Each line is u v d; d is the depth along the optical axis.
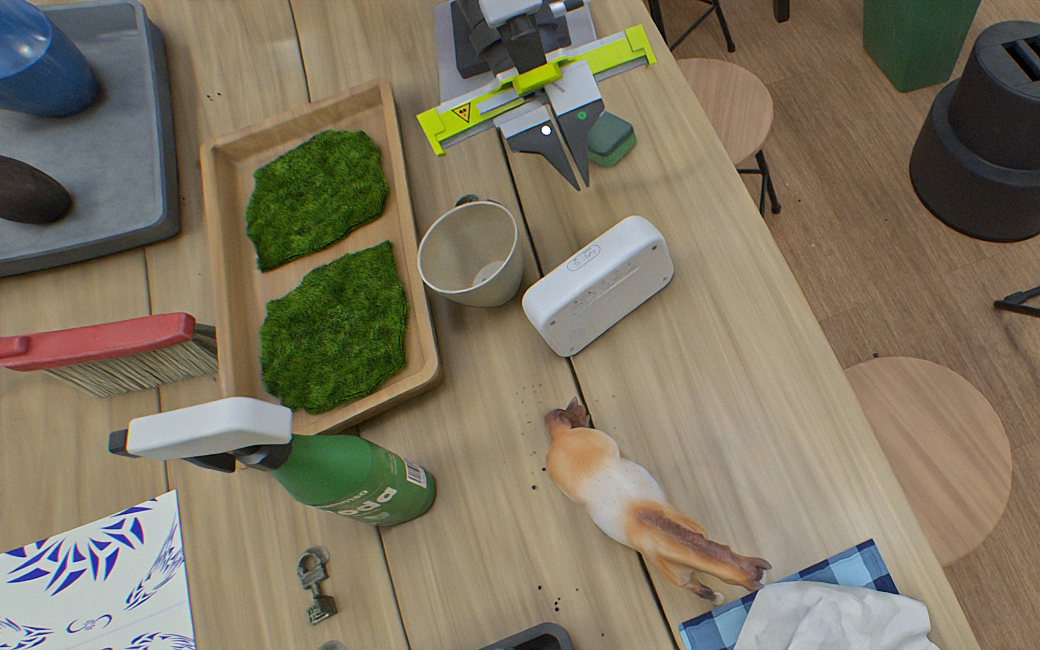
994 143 1.242
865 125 1.573
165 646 0.476
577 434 0.409
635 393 0.543
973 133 1.261
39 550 0.501
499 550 0.505
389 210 0.597
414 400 0.543
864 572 0.499
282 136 0.618
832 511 0.514
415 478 0.483
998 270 1.445
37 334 0.499
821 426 0.535
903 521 0.512
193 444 0.311
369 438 0.533
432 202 0.608
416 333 0.554
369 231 0.590
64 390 0.549
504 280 0.516
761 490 0.519
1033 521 1.277
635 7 0.692
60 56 0.611
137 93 0.660
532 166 0.618
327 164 0.606
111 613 0.485
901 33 1.416
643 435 0.533
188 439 0.306
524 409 0.540
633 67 0.442
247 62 0.680
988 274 1.442
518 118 0.414
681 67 1.046
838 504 0.516
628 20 0.684
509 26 0.341
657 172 0.612
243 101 0.661
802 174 1.524
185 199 0.618
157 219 0.574
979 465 0.835
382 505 0.457
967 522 0.814
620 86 0.650
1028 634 1.213
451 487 0.520
